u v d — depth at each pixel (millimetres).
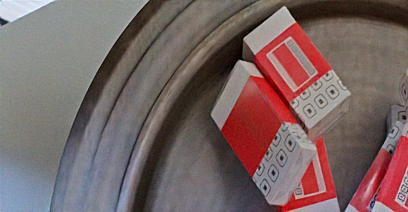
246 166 589
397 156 553
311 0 633
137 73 611
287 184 577
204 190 606
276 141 577
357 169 615
